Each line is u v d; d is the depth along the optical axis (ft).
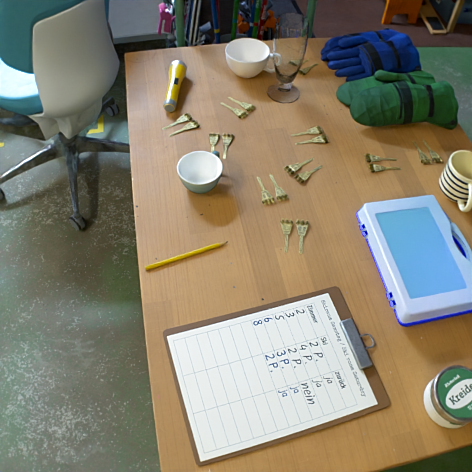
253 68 3.730
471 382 2.324
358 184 3.277
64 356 5.043
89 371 4.965
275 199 3.169
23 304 5.367
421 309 2.559
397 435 2.327
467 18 9.336
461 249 2.922
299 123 3.603
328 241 2.995
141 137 3.453
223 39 5.120
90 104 4.960
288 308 2.707
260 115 3.635
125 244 5.901
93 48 4.617
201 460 2.219
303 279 2.833
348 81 3.862
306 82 3.900
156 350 2.546
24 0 3.694
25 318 5.269
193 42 5.231
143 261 2.858
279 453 2.265
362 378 2.485
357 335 2.595
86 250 5.827
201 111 3.636
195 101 3.702
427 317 2.613
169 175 3.252
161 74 3.889
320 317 2.682
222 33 8.617
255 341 2.586
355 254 2.948
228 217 3.069
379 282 2.841
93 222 6.071
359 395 2.432
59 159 6.677
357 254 2.949
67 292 5.487
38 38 4.074
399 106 3.451
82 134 6.390
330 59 3.863
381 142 3.530
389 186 3.281
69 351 5.079
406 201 2.992
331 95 3.817
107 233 5.983
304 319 2.671
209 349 2.549
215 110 3.648
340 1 9.572
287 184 3.248
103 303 5.431
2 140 6.874
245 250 2.932
